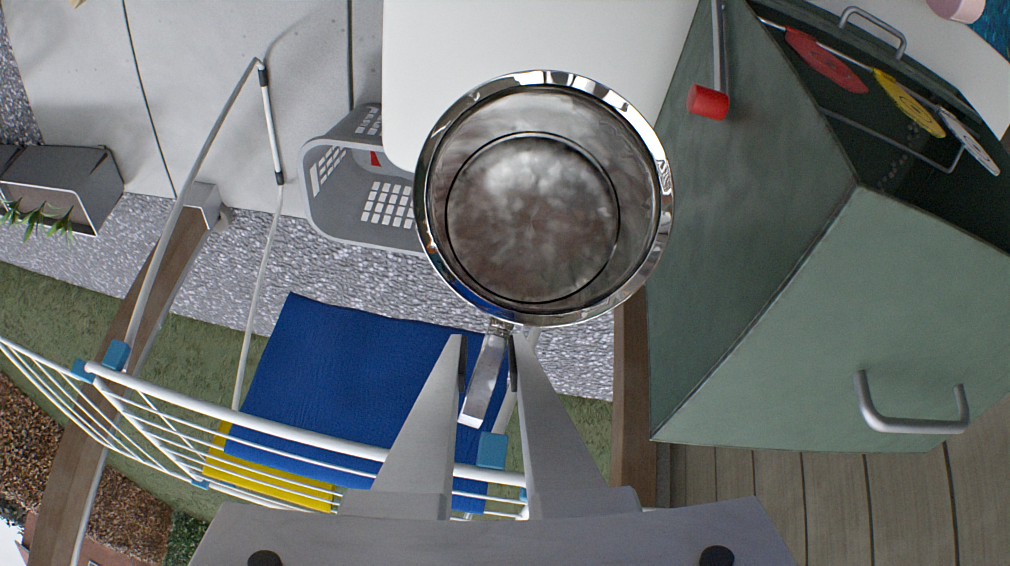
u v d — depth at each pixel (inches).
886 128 13.31
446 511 4.01
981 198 10.50
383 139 17.57
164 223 67.67
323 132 52.32
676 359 10.87
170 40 43.06
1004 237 9.40
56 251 78.84
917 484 16.39
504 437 23.49
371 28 42.30
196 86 47.98
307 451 27.29
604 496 4.07
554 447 5.02
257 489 34.14
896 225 5.58
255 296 50.34
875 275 6.37
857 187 5.30
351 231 52.06
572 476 4.53
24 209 55.67
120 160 57.52
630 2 12.58
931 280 6.20
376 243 51.68
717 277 9.48
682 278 11.40
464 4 13.30
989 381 8.22
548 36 13.83
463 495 27.26
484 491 27.45
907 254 5.92
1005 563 9.13
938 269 5.99
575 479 4.48
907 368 8.13
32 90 46.93
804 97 6.70
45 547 29.57
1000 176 9.53
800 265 6.55
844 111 13.35
